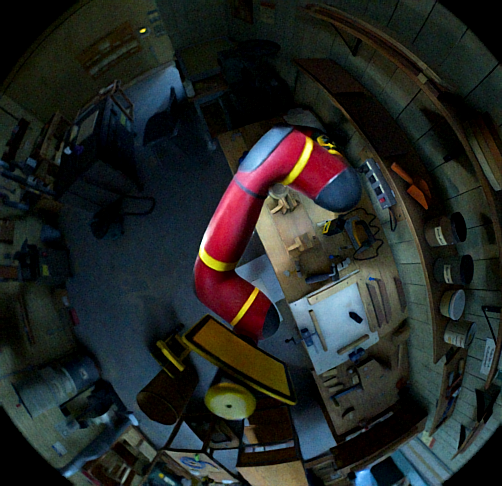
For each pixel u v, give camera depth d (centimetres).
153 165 190.8
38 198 133.8
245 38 103.9
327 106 84.1
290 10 41.3
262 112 106.1
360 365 79.2
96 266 176.6
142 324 167.7
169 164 190.0
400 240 77.4
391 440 45.2
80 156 103.2
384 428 59.8
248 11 63.0
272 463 60.4
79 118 108.2
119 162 137.1
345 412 76.0
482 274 28.8
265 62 109.9
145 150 194.5
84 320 167.2
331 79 48.3
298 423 148.4
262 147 25.8
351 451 54.5
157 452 124.4
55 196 98.2
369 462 38.2
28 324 83.3
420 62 12.5
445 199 41.8
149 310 169.7
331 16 19.8
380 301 81.2
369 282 82.7
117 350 162.7
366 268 83.6
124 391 153.9
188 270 174.6
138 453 108.7
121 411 137.9
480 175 14.6
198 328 31.7
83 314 168.3
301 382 157.5
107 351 162.1
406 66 16.8
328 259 84.6
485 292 26.9
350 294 80.5
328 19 21.5
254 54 57.8
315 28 43.7
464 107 16.0
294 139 24.8
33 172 125.5
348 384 80.6
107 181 135.1
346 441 66.4
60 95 112.4
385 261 83.8
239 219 32.3
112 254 178.0
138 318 168.5
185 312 169.4
